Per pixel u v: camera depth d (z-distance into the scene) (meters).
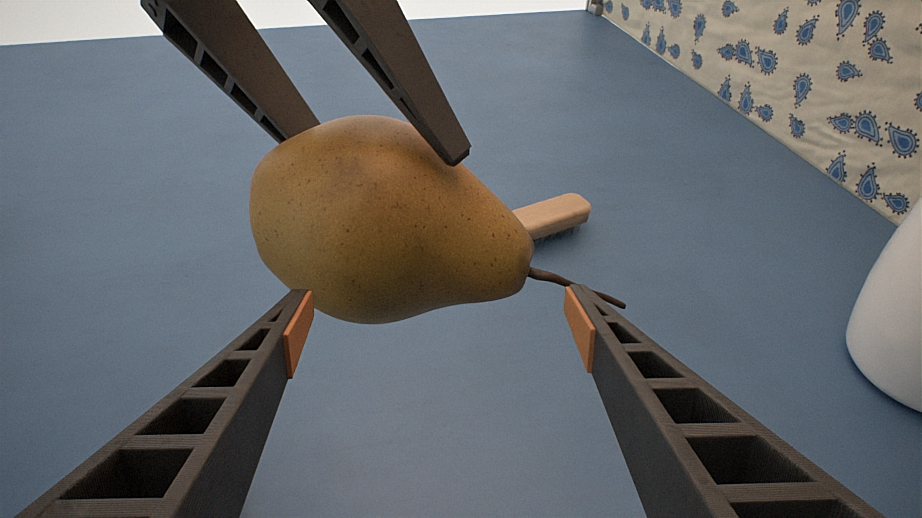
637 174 0.773
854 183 0.759
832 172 0.786
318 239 0.160
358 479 0.438
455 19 1.175
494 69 1.002
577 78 0.991
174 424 0.100
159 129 0.803
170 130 0.803
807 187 0.769
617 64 1.043
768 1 0.839
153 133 0.795
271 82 0.216
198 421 0.103
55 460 0.438
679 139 0.850
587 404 0.498
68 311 0.549
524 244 0.178
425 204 0.163
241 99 0.222
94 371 0.500
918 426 0.496
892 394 0.503
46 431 0.455
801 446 0.477
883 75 0.701
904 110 0.685
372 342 0.538
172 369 0.505
